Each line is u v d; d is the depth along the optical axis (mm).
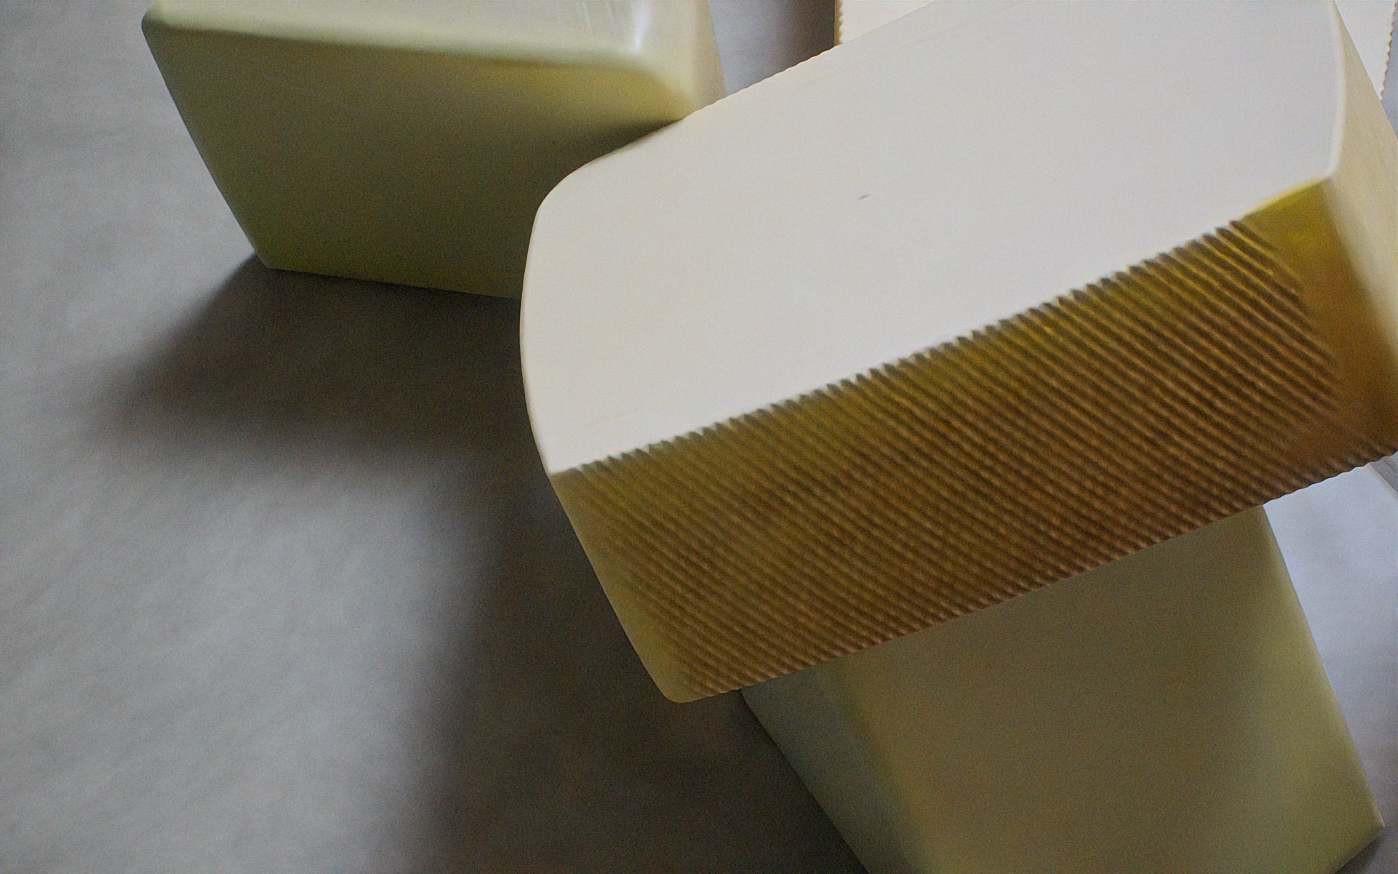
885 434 447
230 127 558
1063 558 461
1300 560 562
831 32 622
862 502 454
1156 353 441
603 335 483
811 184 493
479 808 546
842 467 451
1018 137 476
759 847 541
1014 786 502
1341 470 454
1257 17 472
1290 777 521
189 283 601
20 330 598
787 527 457
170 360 593
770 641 471
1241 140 446
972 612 467
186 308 598
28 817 550
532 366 484
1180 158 450
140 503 579
